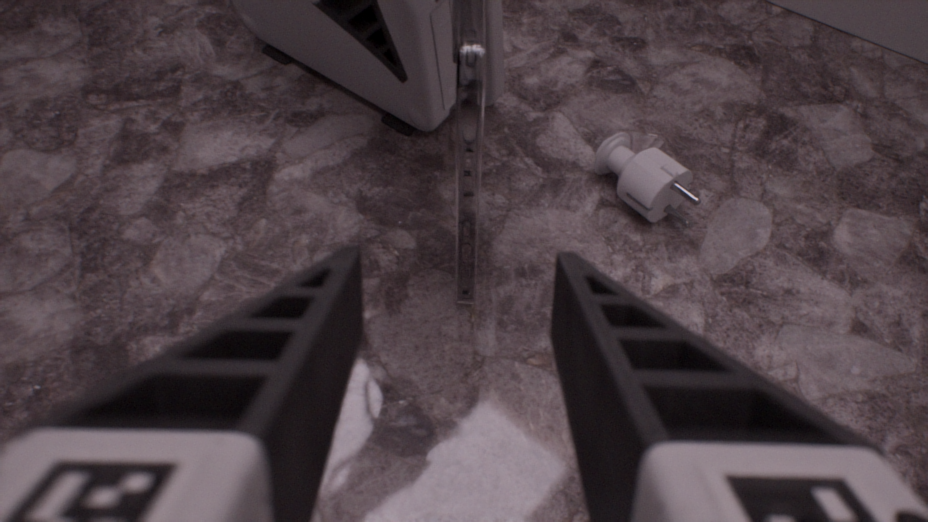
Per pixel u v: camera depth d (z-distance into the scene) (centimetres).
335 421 11.1
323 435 10.2
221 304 36.5
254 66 47.9
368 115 45.2
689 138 44.4
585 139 44.2
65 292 36.8
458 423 32.8
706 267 38.4
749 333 35.9
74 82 46.6
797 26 51.5
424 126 42.3
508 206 40.8
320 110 45.4
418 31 35.4
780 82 47.7
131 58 48.2
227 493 6.2
